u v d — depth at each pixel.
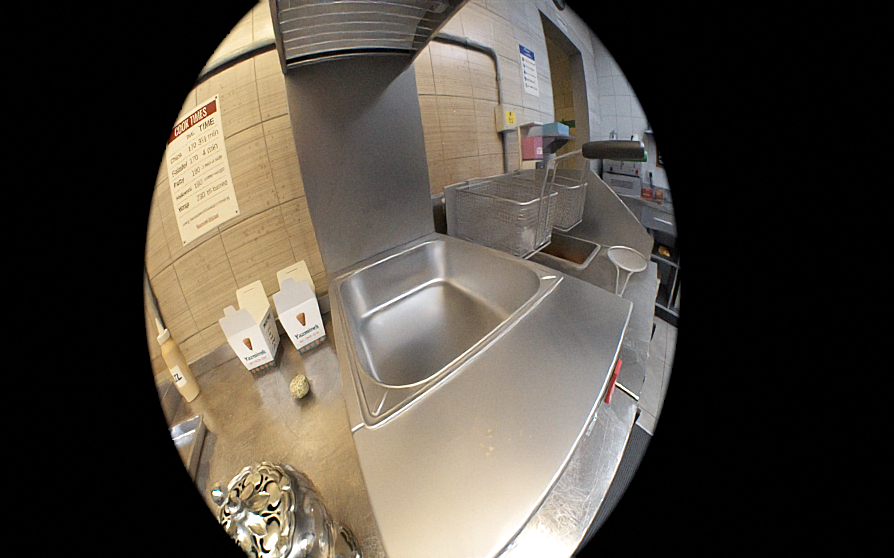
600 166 1.598
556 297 0.223
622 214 0.470
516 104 0.793
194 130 0.296
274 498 0.090
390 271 0.487
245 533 0.064
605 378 0.120
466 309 0.418
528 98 0.822
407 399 0.159
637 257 0.409
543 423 0.116
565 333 0.174
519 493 0.087
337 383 0.353
